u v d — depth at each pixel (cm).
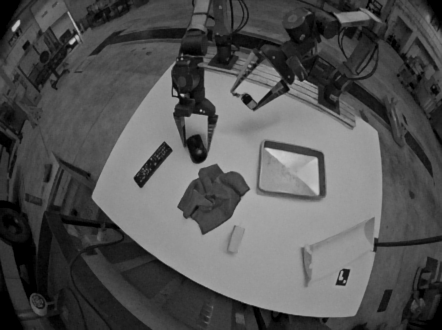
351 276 34.4
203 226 43.0
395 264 74.1
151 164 50.6
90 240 37.9
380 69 205.9
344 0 352.1
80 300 20.1
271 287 37.4
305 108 59.7
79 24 472.3
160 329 22.7
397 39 298.6
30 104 213.3
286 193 43.8
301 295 35.2
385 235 91.6
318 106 57.9
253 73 62.4
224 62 64.1
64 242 23.4
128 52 217.7
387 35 313.4
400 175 112.6
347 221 42.3
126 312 21.0
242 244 42.8
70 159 139.1
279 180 48.9
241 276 39.3
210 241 43.5
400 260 73.3
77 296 20.4
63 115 177.6
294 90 58.3
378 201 43.1
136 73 184.1
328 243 39.6
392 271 72.1
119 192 49.5
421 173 107.1
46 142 159.8
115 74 192.6
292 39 26.0
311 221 43.8
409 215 90.8
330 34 22.5
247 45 193.3
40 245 19.6
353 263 36.2
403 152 124.1
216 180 46.9
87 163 135.0
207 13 27.4
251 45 194.6
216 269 40.4
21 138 204.6
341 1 391.9
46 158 145.2
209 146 51.0
